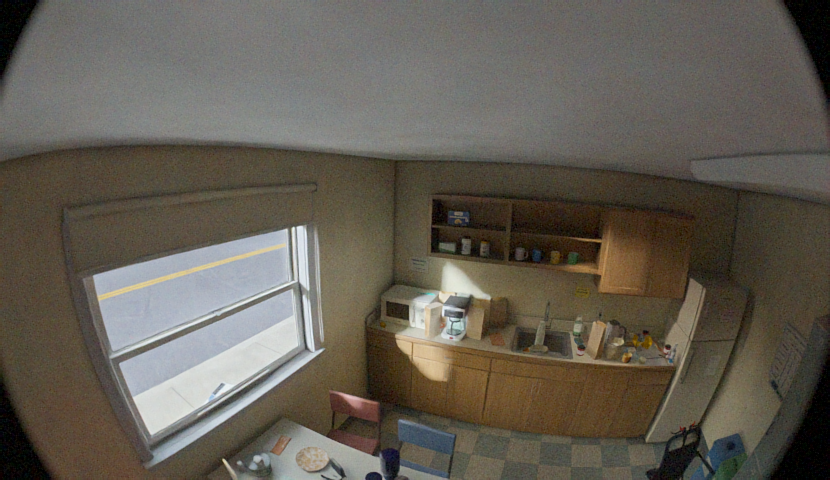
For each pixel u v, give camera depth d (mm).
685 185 2146
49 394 379
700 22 131
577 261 2581
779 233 1123
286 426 1692
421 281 3273
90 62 176
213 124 752
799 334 600
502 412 2500
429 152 2018
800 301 693
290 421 1746
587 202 2560
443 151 1893
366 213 2744
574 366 2194
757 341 1231
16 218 348
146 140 839
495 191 2867
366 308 2872
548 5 202
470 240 2804
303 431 1673
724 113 305
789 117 152
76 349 611
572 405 2240
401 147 1701
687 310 1919
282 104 605
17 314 311
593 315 2650
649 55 237
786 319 854
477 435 2534
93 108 331
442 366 2649
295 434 1634
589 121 640
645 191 2328
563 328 2759
